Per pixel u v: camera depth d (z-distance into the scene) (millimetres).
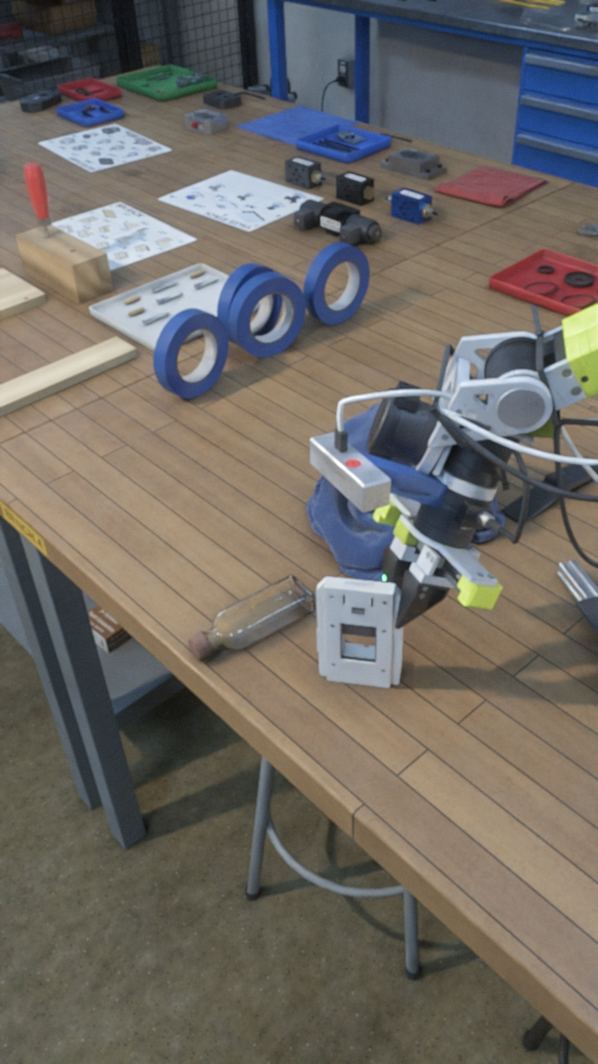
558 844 780
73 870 1766
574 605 994
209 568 1062
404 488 768
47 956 1642
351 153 2070
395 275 1633
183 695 2084
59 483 1199
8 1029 1551
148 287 1616
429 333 1470
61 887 1741
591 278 1577
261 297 1362
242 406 1324
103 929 1675
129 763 1949
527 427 732
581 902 740
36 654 1593
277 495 1162
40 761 1962
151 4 5222
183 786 1900
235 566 1063
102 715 1561
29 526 1145
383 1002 1559
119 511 1150
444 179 1983
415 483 772
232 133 2281
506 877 759
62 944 1657
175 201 1945
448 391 790
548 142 3021
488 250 1697
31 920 1694
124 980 1604
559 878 757
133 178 2063
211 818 1840
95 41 4408
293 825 1821
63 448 1260
